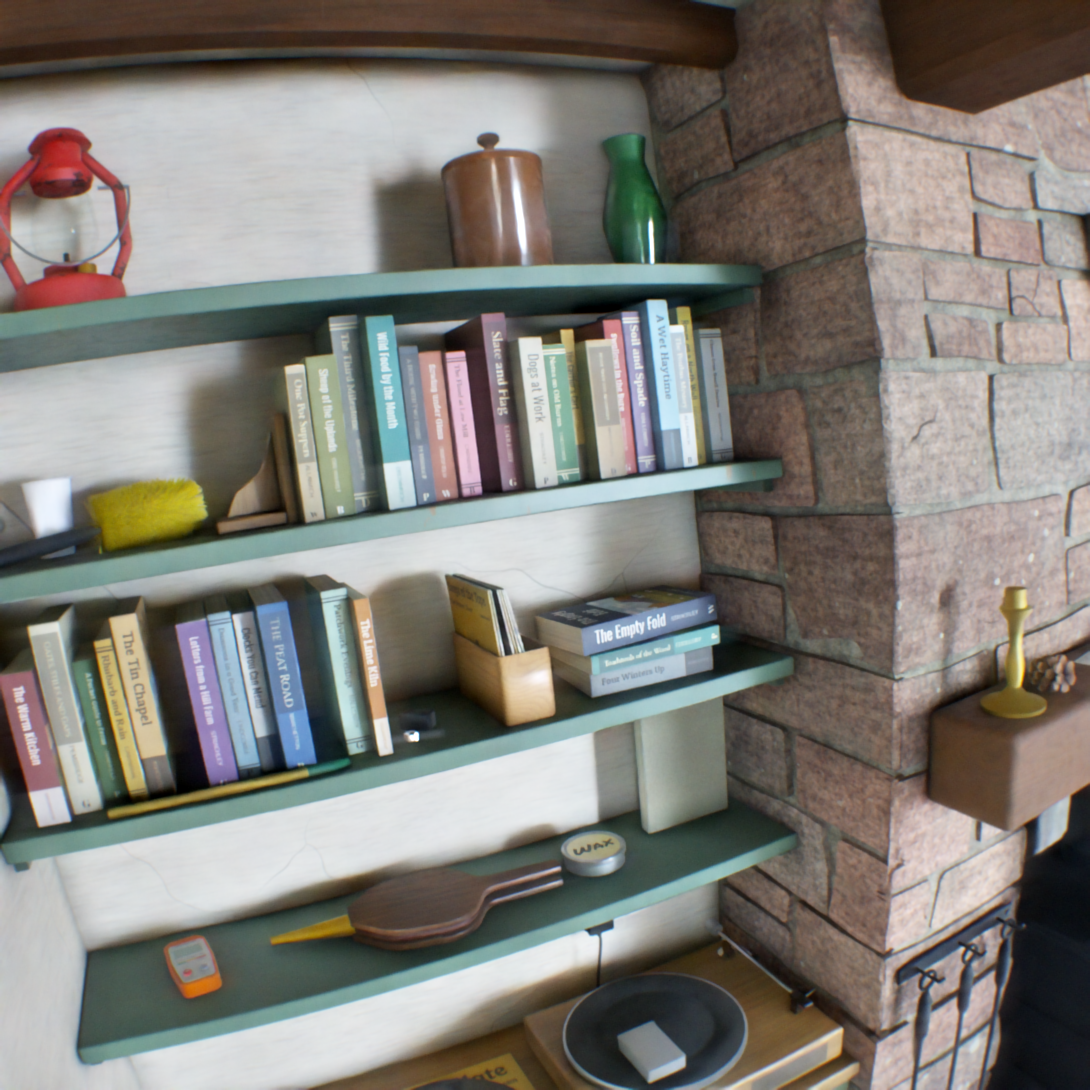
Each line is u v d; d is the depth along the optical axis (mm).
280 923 1145
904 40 881
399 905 1113
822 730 1161
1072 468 1126
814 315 1034
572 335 1064
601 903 1123
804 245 1023
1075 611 1174
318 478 939
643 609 1162
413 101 1129
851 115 892
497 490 1061
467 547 1241
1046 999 1359
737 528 1269
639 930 1450
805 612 1168
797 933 1277
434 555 1222
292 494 959
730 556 1308
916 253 962
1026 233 1039
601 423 1063
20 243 951
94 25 736
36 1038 734
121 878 1093
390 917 1083
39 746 842
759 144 1046
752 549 1250
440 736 1047
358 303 936
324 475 946
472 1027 1337
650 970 1370
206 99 1019
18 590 793
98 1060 865
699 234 1219
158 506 933
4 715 966
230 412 1090
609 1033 1191
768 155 1049
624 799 1394
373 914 1094
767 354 1138
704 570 1405
